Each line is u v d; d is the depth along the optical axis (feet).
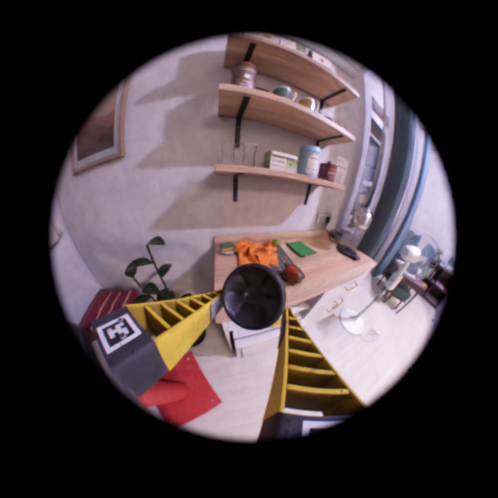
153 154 1.239
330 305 2.257
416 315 2.223
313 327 3.078
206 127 1.286
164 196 1.598
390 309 3.052
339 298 2.225
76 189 0.824
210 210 1.946
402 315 2.577
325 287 1.441
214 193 1.823
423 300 2.677
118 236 1.587
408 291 2.577
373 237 2.144
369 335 2.420
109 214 1.351
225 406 1.199
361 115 1.519
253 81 0.766
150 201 1.553
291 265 1.486
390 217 1.806
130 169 1.202
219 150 1.511
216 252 2.031
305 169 1.536
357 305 3.619
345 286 1.855
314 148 1.348
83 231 1.194
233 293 0.282
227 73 0.875
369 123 1.646
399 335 1.930
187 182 1.612
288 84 1.107
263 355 2.395
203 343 2.522
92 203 1.112
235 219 2.163
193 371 1.795
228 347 2.530
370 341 2.225
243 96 0.816
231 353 2.393
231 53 0.540
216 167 1.100
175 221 1.852
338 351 2.258
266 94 0.797
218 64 0.746
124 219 1.508
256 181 1.909
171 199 1.658
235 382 1.744
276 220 2.425
